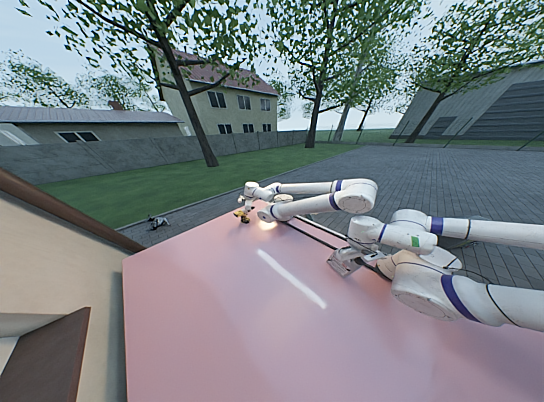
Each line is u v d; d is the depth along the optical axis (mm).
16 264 503
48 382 381
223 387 432
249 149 9198
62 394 365
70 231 819
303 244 948
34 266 544
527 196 2540
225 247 950
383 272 718
